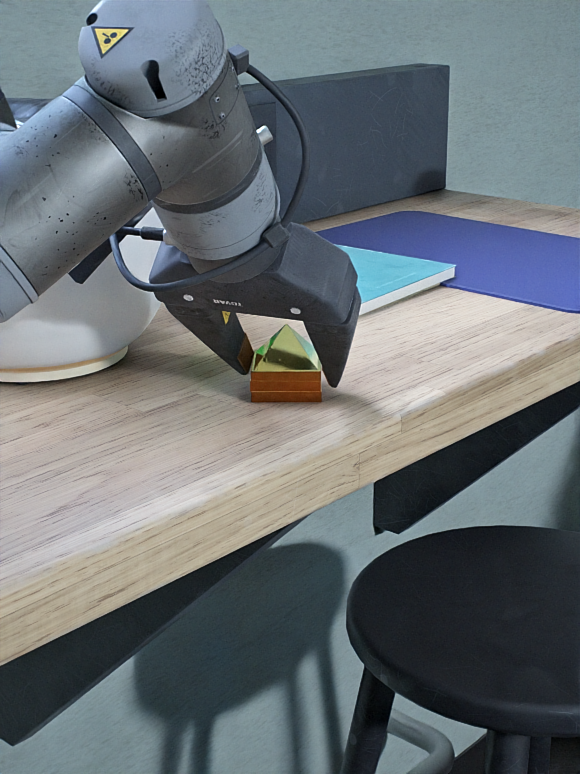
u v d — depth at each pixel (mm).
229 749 1464
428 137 1417
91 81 552
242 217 627
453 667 1020
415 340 913
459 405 822
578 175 1778
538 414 1372
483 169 1595
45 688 1085
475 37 1520
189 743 1407
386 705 1181
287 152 1247
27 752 1224
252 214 631
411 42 1429
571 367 927
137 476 685
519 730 974
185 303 731
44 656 1073
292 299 693
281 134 1235
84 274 744
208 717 1422
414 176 1413
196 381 832
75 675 1047
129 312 817
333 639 1574
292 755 1563
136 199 566
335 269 695
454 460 1468
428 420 799
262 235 648
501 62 1573
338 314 700
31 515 640
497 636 1068
